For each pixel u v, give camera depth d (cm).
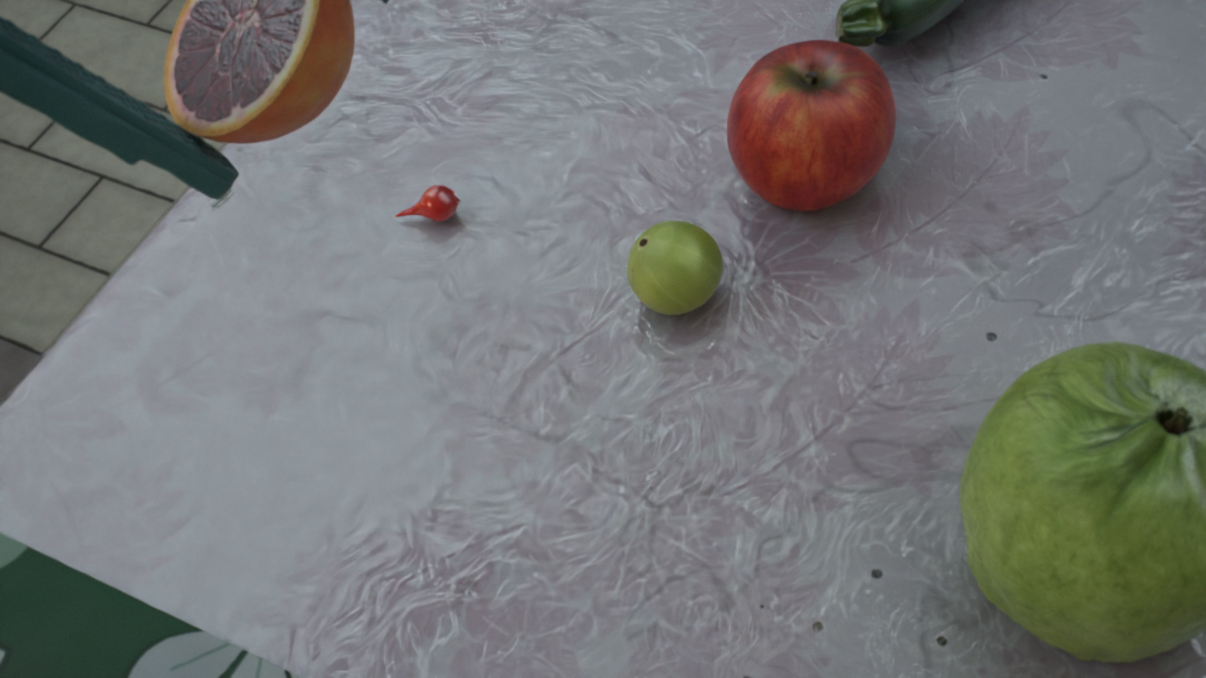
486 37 73.0
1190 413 44.6
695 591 53.8
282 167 69.3
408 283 64.2
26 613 56.3
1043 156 64.2
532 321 62.1
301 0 45.2
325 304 64.0
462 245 65.1
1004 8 70.0
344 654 54.0
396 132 69.8
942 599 52.5
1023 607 46.6
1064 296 59.7
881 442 56.6
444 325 62.5
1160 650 46.7
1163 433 44.0
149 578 56.8
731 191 65.1
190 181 47.1
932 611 52.3
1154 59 66.9
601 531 55.7
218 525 57.9
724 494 56.1
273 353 62.7
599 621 53.5
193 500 58.7
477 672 52.9
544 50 72.0
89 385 62.9
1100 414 44.4
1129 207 62.0
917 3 66.3
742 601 53.4
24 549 58.1
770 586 53.6
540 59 71.6
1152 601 43.7
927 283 60.9
